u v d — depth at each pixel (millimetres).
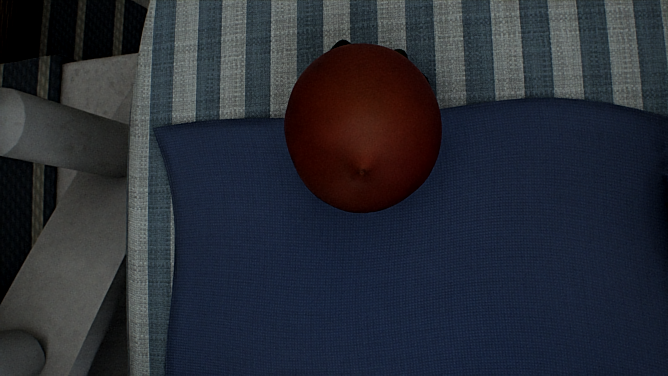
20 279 378
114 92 629
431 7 314
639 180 282
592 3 295
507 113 300
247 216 324
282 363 317
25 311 358
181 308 331
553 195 292
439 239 303
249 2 338
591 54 294
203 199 332
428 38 313
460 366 296
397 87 245
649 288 278
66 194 427
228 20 340
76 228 400
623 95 289
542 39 300
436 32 312
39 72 648
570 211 290
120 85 628
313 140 244
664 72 285
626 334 279
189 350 328
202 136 335
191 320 329
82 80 640
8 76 659
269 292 321
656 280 278
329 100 242
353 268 311
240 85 335
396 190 247
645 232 281
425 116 247
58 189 636
